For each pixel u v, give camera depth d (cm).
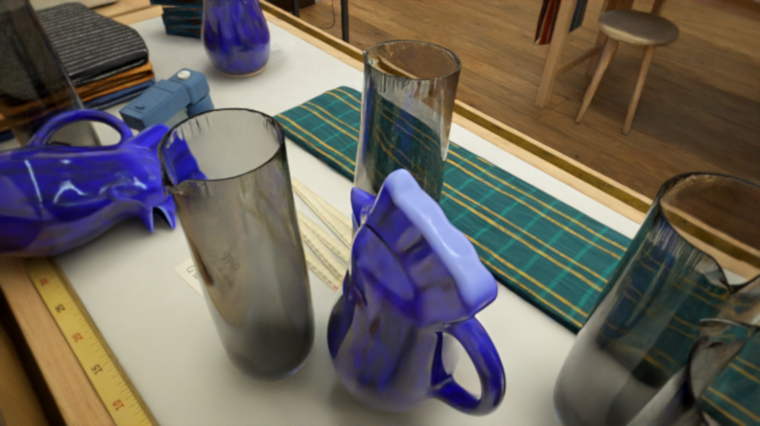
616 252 60.5
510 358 50.8
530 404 47.3
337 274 58.3
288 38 104.4
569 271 58.2
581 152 211.6
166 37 103.8
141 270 58.5
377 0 332.0
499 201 66.9
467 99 241.6
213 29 84.6
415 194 32.3
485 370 32.8
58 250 56.4
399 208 32.0
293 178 71.0
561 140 217.7
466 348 33.0
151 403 46.8
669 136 221.3
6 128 74.9
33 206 52.3
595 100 242.7
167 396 47.4
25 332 52.1
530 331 53.2
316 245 61.6
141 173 60.5
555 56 217.2
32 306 54.5
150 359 50.1
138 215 61.6
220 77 92.0
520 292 56.4
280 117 81.2
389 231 34.1
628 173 201.6
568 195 69.4
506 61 271.1
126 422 45.2
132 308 54.6
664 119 231.3
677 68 268.2
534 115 232.1
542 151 76.6
